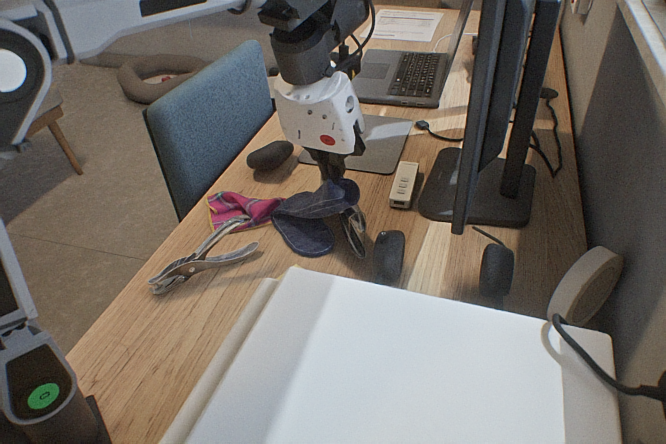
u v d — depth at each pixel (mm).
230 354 466
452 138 1075
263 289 530
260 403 401
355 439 376
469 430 379
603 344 438
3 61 336
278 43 549
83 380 625
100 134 2743
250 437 379
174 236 840
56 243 2029
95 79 3346
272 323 465
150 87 2936
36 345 441
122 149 2610
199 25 3158
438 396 402
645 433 505
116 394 608
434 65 1345
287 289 498
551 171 881
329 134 640
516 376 415
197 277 763
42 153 2597
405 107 1196
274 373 422
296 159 1023
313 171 986
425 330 454
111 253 1974
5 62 337
